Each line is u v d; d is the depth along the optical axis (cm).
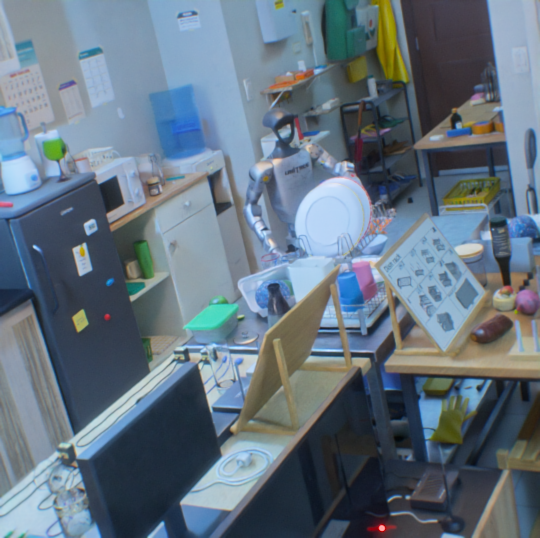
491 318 269.9
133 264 496.4
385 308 293.5
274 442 233.3
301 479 197.0
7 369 375.8
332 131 650.3
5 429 374.1
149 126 552.2
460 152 718.3
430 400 368.2
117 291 430.1
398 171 715.9
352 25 638.2
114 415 268.3
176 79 564.4
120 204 464.9
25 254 382.4
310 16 613.4
